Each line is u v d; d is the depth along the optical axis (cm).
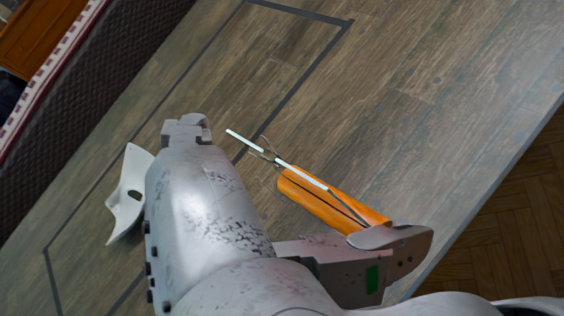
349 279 15.1
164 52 88.9
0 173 108.4
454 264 102.5
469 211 35.9
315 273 14.9
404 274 17.9
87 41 116.7
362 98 49.5
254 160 55.5
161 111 77.1
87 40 116.7
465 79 42.4
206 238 12.4
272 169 52.7
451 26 46.7
